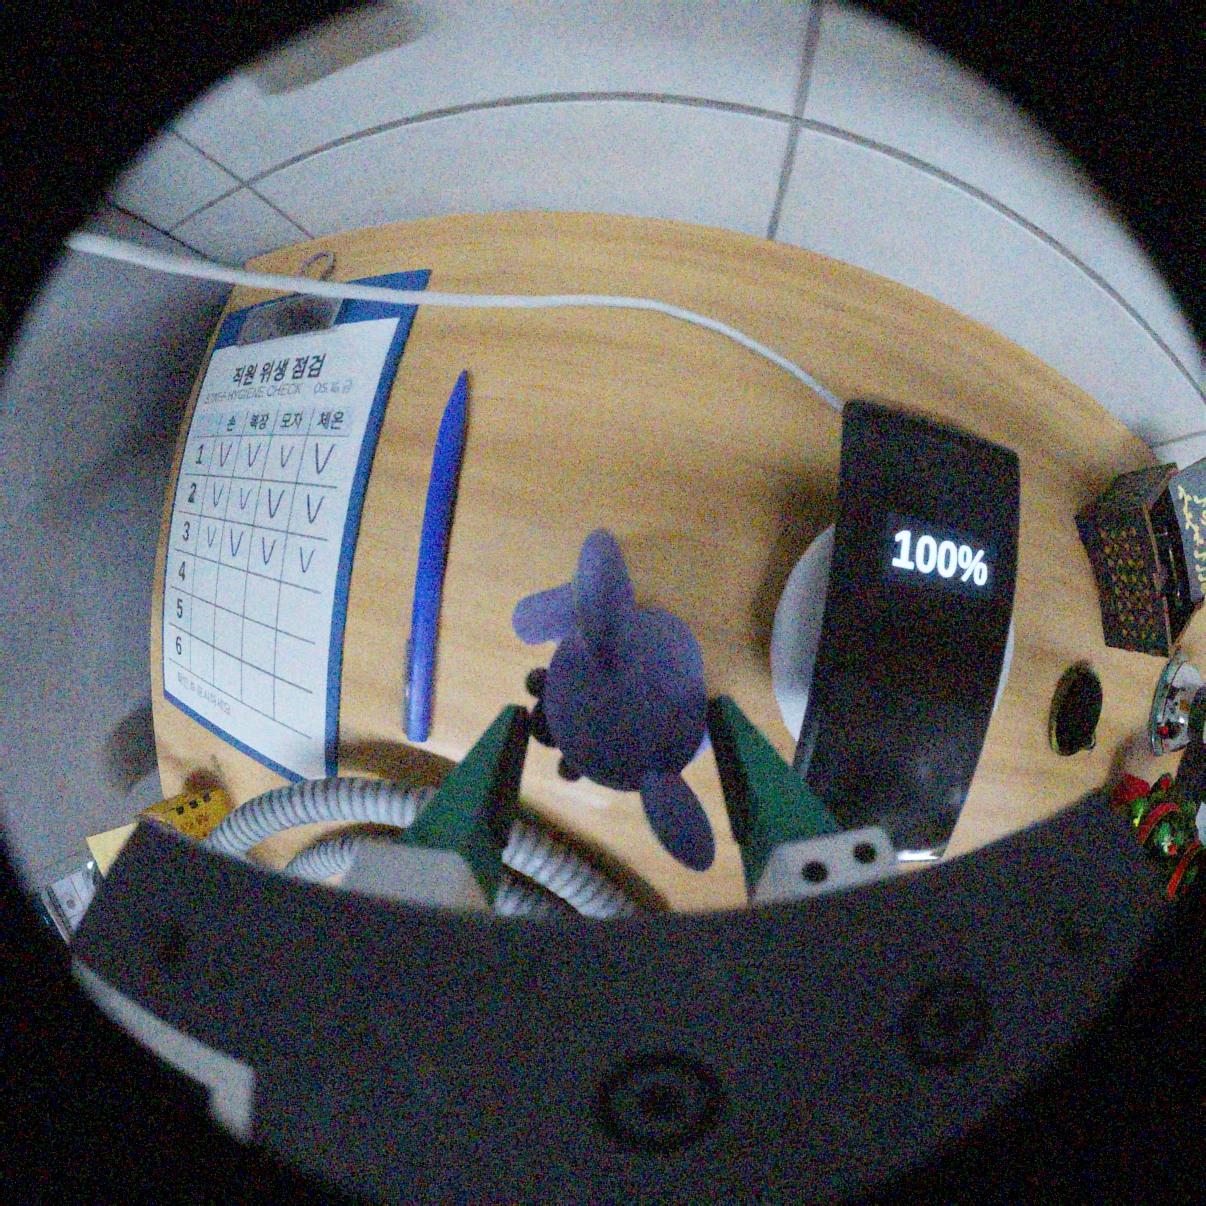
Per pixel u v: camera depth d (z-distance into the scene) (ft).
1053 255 0.227
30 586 0.366
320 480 0.539
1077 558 0.407
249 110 0.191
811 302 0.450
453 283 0.512
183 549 0.597
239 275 0.199
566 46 0.201
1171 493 0.252
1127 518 0.296
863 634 0.404
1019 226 0.227
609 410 0.493
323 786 0.474
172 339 0.571
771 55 0.170
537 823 0.531
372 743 0.560
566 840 0.527
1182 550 0.257
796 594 0.447
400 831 0.563
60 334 0.270
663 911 0.515
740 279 0.461
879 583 0.399
